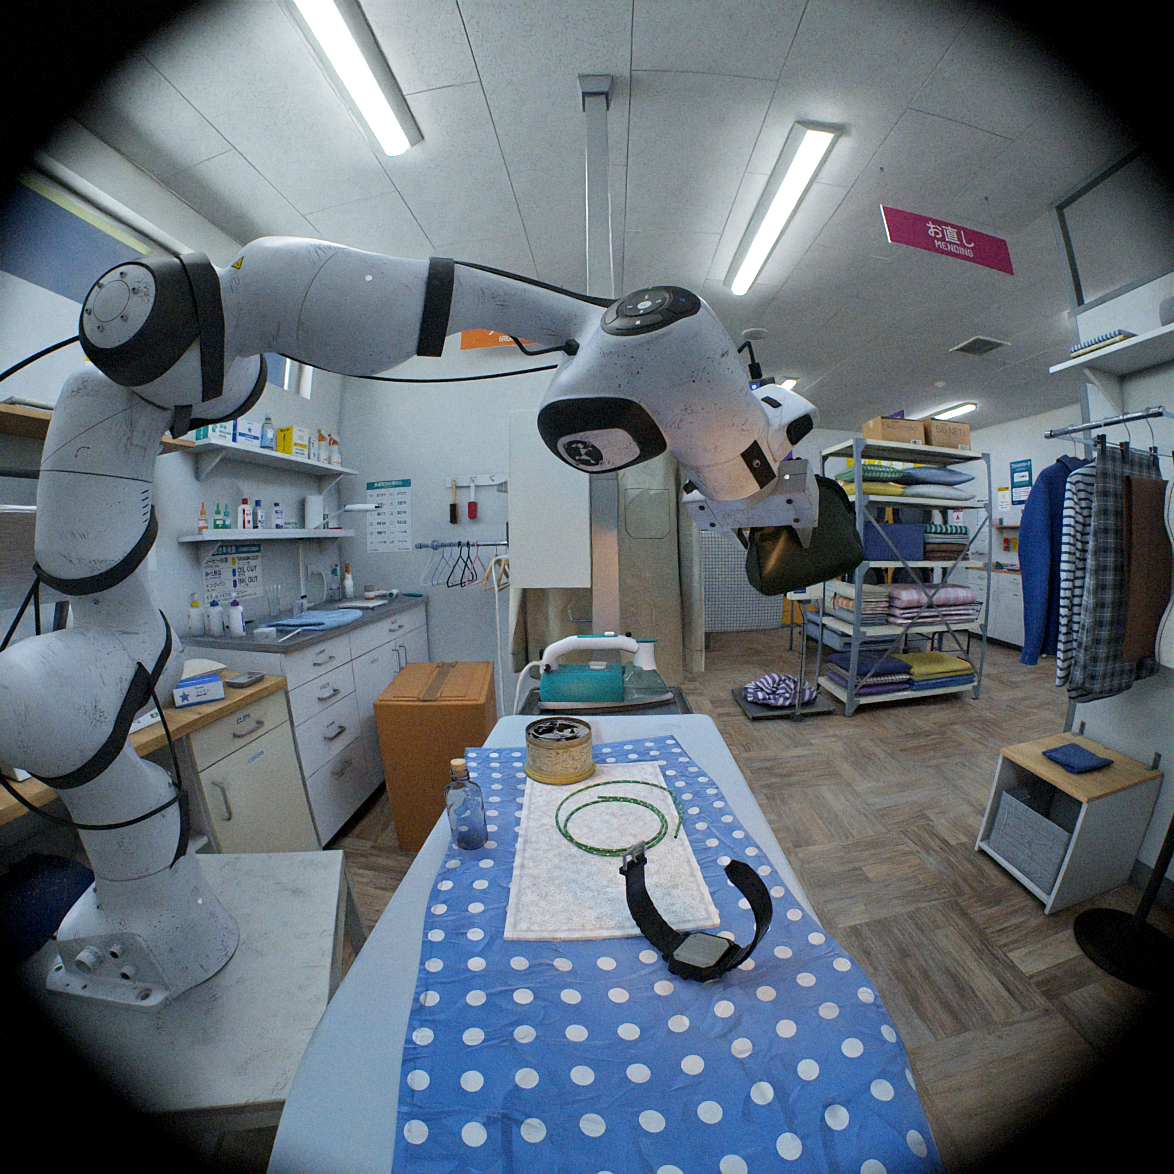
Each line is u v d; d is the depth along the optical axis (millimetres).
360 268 295
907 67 747
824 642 4083
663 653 1300
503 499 2616
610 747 717
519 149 1257
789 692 3041
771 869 396
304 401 2197
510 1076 191
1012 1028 604
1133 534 768
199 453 1464
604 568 1076
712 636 5545
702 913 341
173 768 893
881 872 1307
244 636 1436
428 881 386
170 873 306
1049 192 1020
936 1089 536
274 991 311
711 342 291
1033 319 1948
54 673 221
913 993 791
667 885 384
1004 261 1189
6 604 614
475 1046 211
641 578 1284
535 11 708
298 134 985
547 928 329
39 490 237
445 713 1558
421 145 1170
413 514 2638
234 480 1707
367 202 1428
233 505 1712
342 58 719
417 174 1321
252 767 1117
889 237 1210
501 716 2730
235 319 282
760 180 1389
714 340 292
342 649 1727
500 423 2578
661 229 1803
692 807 530
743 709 3120
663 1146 147
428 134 1122
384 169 1260
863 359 3173
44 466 234
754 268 1989
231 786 1013
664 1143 148
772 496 410
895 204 1364
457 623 2687
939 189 1204
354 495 2639
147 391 260
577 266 2152
